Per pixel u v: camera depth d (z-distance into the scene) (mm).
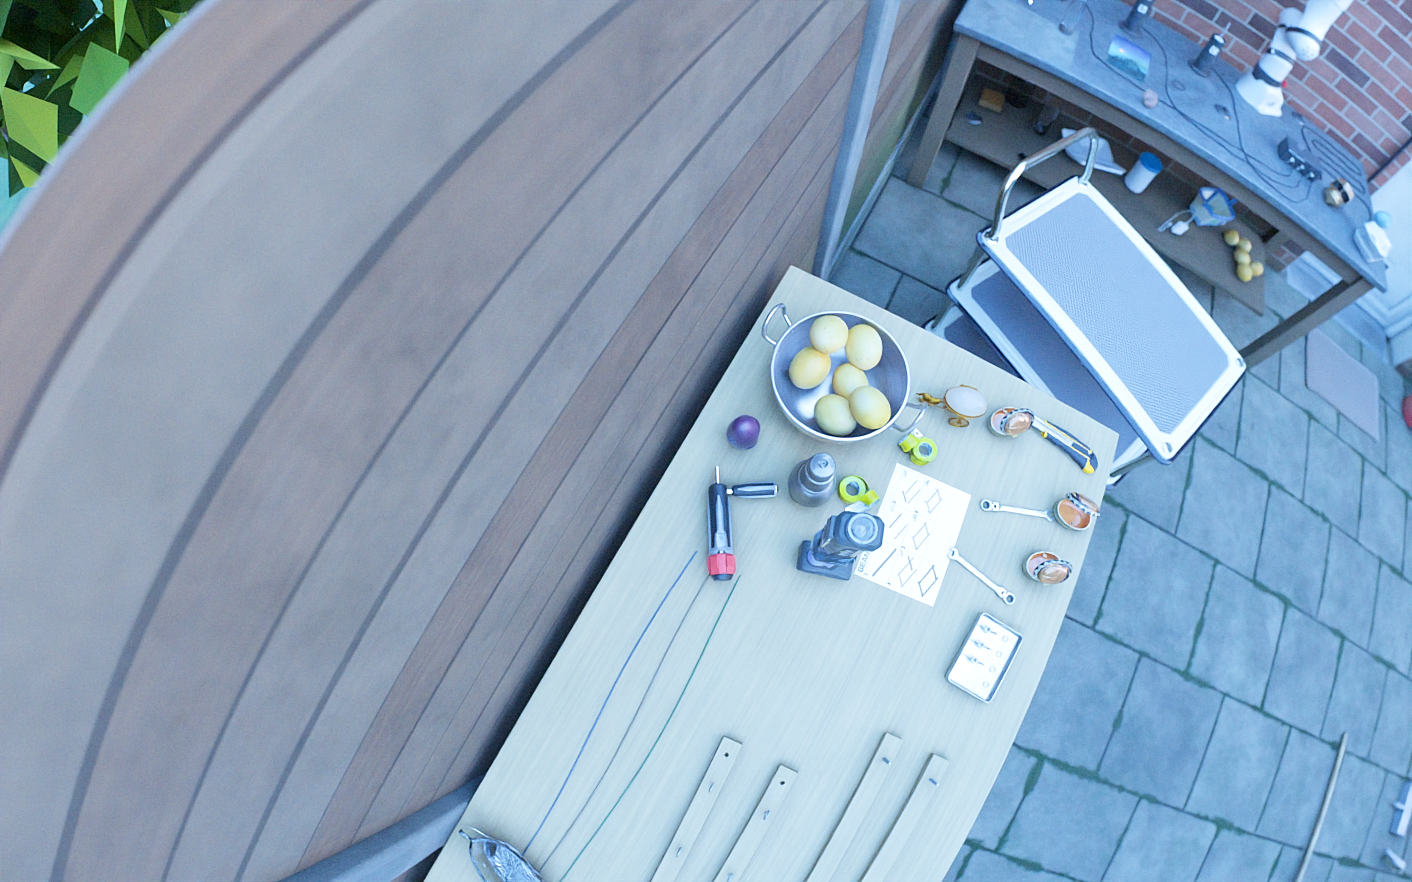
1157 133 1499
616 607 923
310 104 195
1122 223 1448
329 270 250
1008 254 1391
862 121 1131
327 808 437
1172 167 2189
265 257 211
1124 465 1363
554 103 345
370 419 327
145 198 146
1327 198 1356
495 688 783
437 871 747
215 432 220
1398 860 1104
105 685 180
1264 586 1689
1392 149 1356
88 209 125
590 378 617
